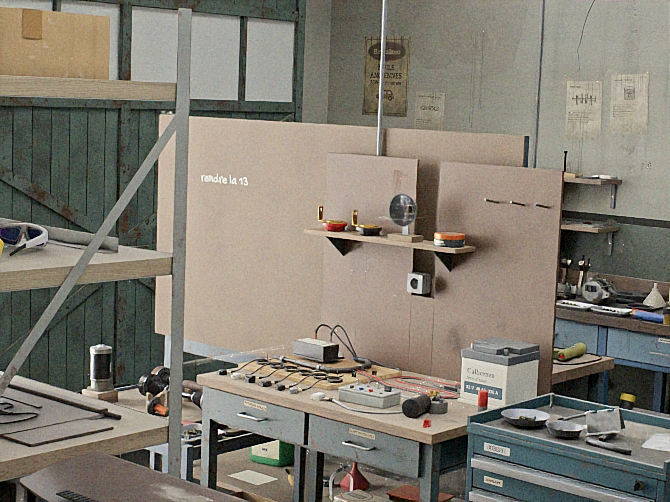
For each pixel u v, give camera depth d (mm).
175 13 6764
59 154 6296
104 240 2901
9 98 6025
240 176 5064
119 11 6489
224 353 5274
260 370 4382
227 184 5115
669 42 6324
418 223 4490
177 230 2836
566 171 6756
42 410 2936
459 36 7155
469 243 4297
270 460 5588
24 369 6277
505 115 6987
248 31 7172
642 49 6423
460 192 4309
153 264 2799
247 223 5054
